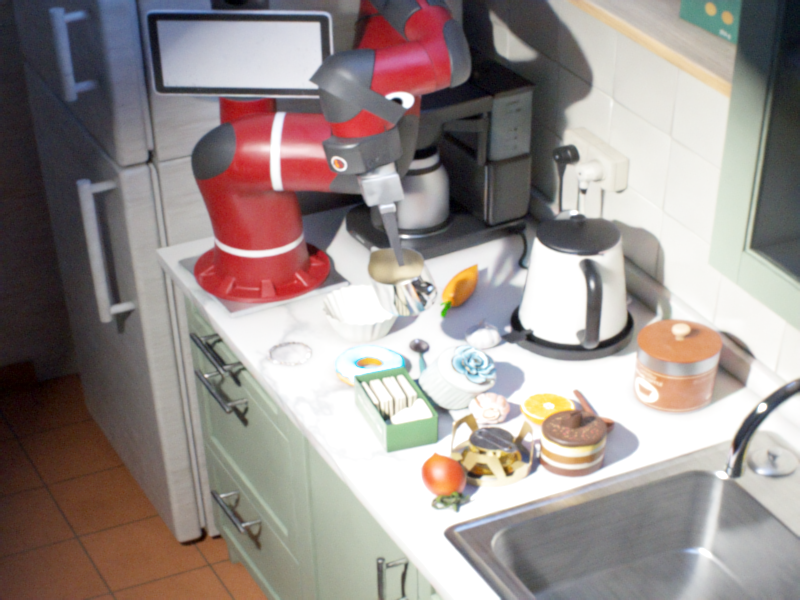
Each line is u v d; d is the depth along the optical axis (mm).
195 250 2849
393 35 2529
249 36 2437
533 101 2822
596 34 2568
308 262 2753
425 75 2243
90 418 3820
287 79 2483
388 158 2277
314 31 2424
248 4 2405
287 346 2605
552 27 2679
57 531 3488
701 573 2372
